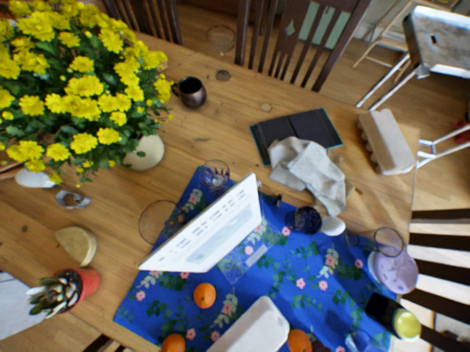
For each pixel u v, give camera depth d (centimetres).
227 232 38.9
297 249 52.1
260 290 48.6
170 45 79.2
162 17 77.0
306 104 69.7
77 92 24.0
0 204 55.6
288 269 50.5
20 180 47.6
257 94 70.9
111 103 27.1
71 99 24.3
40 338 104.8
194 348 44.4
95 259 51.0
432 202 134.9
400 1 147.5
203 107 68.6
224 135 64.7
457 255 122.7
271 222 54.6
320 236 53.5
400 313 39.4
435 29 63.7
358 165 61.5
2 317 81.1
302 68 177.6
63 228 50.8
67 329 106.7
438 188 138.6
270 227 54.1
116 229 53.7
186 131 65.0
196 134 64.7
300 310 47.2
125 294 48.3
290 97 70.7
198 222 26.6
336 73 176.1
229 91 71.2
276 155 59.3
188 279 49.4
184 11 203.8
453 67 54.8
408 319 39.1
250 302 47.8
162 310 47.0
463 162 146.3
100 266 50.4
